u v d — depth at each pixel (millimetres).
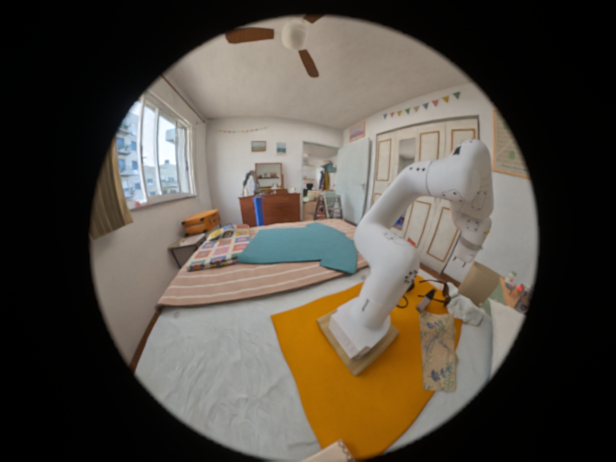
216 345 199
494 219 428
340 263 549
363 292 205
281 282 442
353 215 2549
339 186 2832
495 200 389
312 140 2192
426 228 1249
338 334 233
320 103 1323
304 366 193
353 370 172
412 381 119
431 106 599
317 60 493
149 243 511
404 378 133
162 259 654
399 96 799
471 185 82
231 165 1808
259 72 578
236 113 1294
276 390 139
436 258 1136
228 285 392
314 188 7831
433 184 144
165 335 150
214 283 391
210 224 1160
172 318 209
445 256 1016
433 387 84
